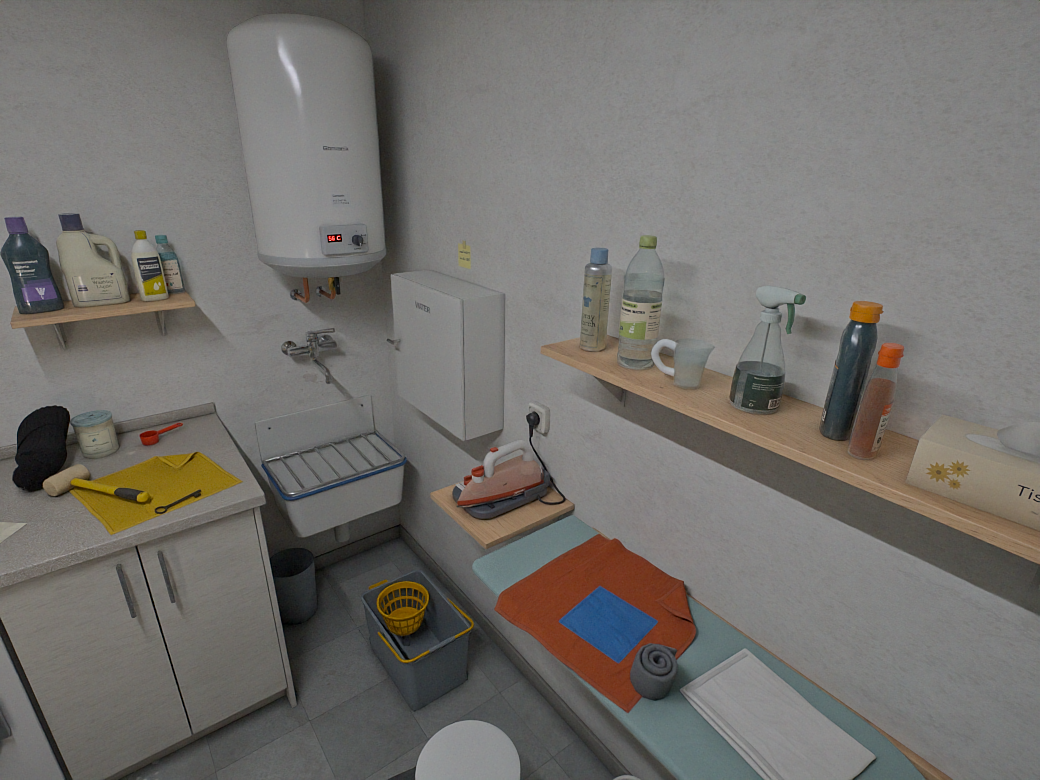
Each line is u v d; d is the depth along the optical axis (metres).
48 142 1.629
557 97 1.355
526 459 1.657
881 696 1.032
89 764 1.602
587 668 1.120
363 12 2.024
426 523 2.603
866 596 1.014
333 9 1.964
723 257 1.096
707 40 1.025
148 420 2.006
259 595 1.763
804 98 0.916
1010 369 0.779
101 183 1.732
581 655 1.150
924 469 0.745
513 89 1.475
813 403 1.016
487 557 1.427
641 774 1.685
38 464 1.626
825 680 1.118
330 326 2.324
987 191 0.758
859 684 1.062
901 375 0.891
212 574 1.647
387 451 2.484
